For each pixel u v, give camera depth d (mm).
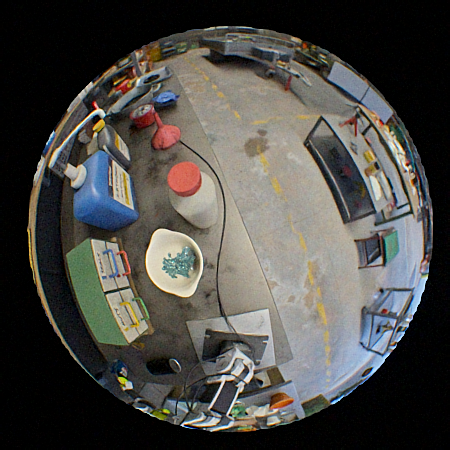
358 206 1277
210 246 471
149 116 482
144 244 467
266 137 1512
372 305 1261
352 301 1280
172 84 590
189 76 1728
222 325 427
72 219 463
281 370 1164
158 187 494
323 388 1030
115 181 351
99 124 283
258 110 1577
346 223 1340
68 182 434
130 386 187
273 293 1298
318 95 1730
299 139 1525
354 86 923
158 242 407
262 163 1462
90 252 286
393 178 1553
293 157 1484
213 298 449
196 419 78
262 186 1428
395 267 1331
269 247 1353
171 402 367
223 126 1523
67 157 395
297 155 1489
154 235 392
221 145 1484
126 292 370
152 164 506
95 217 315
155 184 495
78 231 465
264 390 426
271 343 419
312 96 1706
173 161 508
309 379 1112
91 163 264
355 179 1339
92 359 203
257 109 1580
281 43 1870
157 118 401
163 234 397
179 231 475
